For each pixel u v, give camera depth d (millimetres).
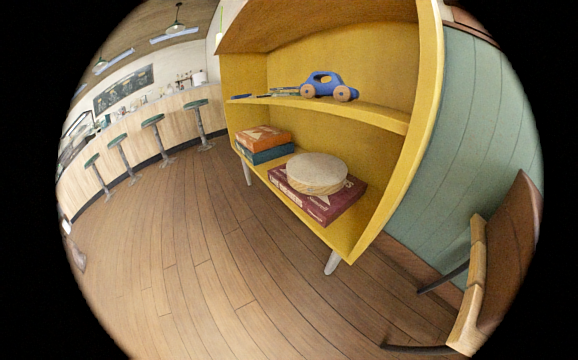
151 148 1340
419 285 404
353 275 509
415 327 250
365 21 200
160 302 292
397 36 177
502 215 80
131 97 1464
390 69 259
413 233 427
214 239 638
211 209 806
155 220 674
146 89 1719
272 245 638
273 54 575
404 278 454
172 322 242
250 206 841
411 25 123
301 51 445
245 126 816
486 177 158
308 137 671
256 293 449
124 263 340
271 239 664
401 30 155
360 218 376
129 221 604
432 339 158
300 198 383
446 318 205
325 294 453
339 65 370
